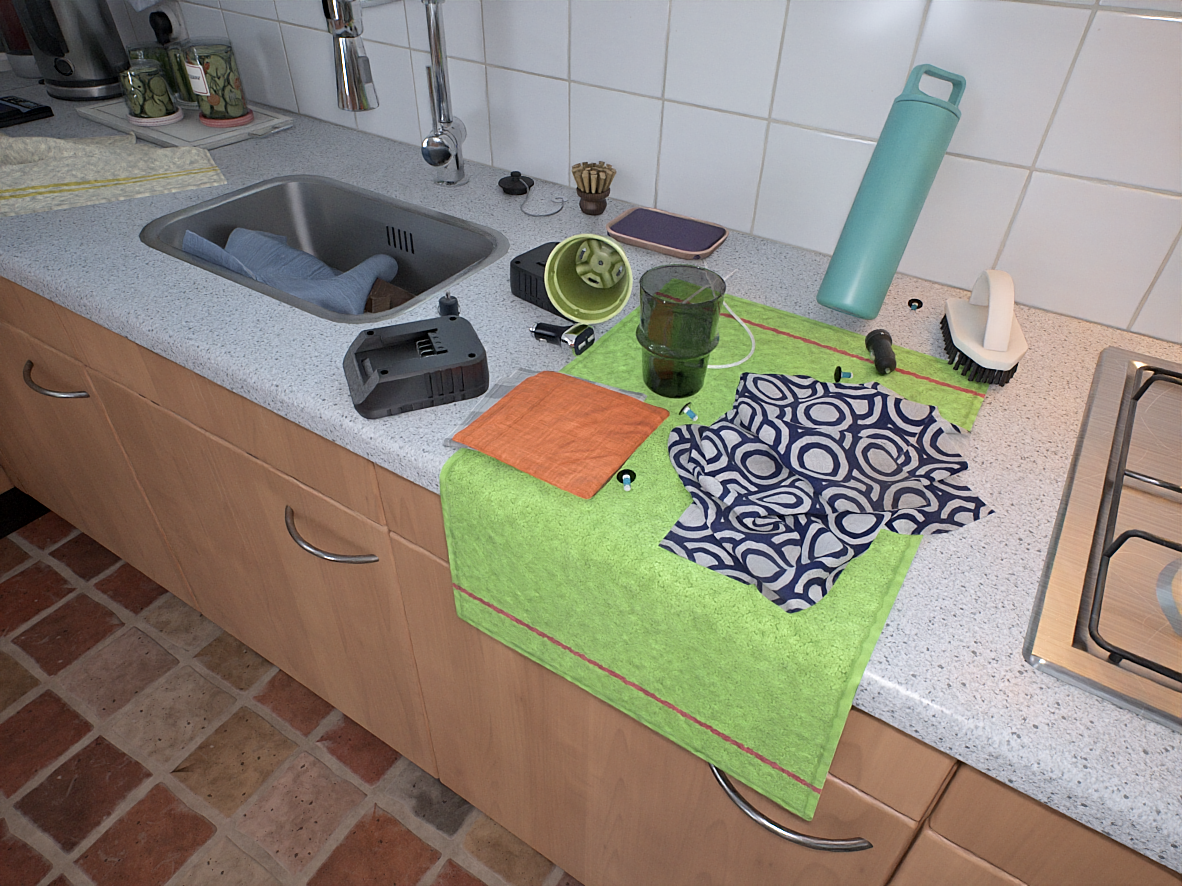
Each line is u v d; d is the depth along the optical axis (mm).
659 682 656
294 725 1465
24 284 986
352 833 1314
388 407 728
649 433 704
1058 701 512
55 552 1795
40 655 1580
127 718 1474
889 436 706
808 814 634
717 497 624
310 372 793
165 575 1476
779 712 586
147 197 1135
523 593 702
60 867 1272
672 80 1021
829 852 724
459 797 1364
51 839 1305
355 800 1357
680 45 992
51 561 1775
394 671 1093
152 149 1276
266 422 900
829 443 675
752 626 558
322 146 1324
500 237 1051
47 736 1444
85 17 1417
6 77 1586
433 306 905
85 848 1295
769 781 641
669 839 893
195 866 1272
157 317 872
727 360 817
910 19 842
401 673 1082
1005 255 912
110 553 1794
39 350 1191
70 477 1473
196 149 1243
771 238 1061
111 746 1430
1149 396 781
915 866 662
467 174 1238
